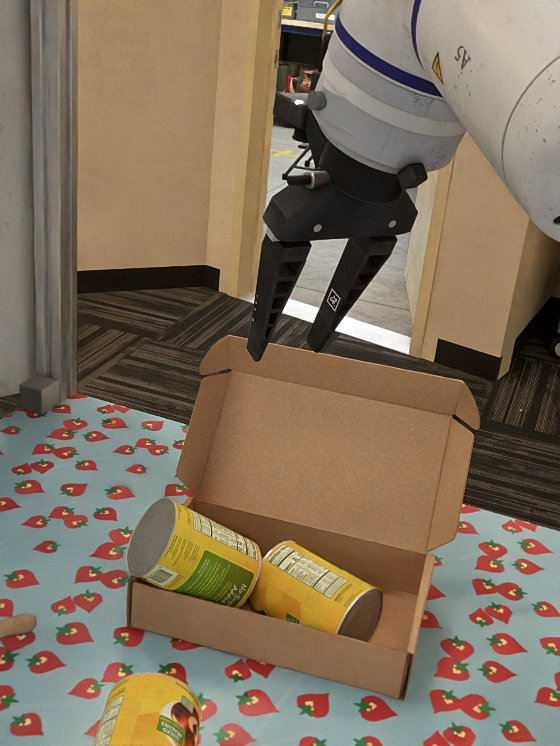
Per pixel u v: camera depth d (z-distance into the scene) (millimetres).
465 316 3453
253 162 3815
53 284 1204
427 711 817
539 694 849
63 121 1122
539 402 3341
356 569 969
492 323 3401
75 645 850
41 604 896
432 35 439
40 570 943
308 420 992
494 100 391
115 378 3192
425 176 538
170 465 1153
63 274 1202
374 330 3816
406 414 978
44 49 1096
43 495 1066
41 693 793
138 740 661
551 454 2990
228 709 797
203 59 3695
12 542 981
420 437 969
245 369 1012
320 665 835
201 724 779
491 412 3229
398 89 510
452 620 933
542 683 863
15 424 1209
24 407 1245
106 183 3743
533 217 392
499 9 395
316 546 972
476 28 405
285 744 768
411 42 474
